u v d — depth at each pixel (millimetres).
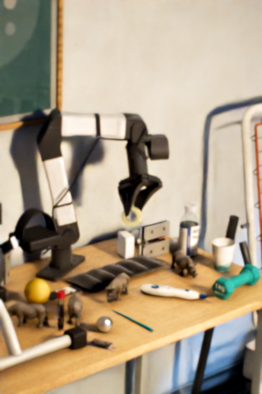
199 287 3068
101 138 3010
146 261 3170
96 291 3010
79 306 2788
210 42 3489
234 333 4033
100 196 3343
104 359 2625
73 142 3201
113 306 2920
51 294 2965
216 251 3158
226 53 3558
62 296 2731
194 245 3257
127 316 2852
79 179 3261
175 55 3395
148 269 3140
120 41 3216
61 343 2634
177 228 3638
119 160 3355
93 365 2600
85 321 2823
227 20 3515
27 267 3153
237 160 3755
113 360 2645
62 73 3071
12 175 3076
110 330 2779
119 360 2661
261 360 3161
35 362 2595
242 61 3624
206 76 3522
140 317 2861
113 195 3381
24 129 3058
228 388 4083
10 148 3043
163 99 3414
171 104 3445
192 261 3253
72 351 2658
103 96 3232
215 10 3462
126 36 3227
